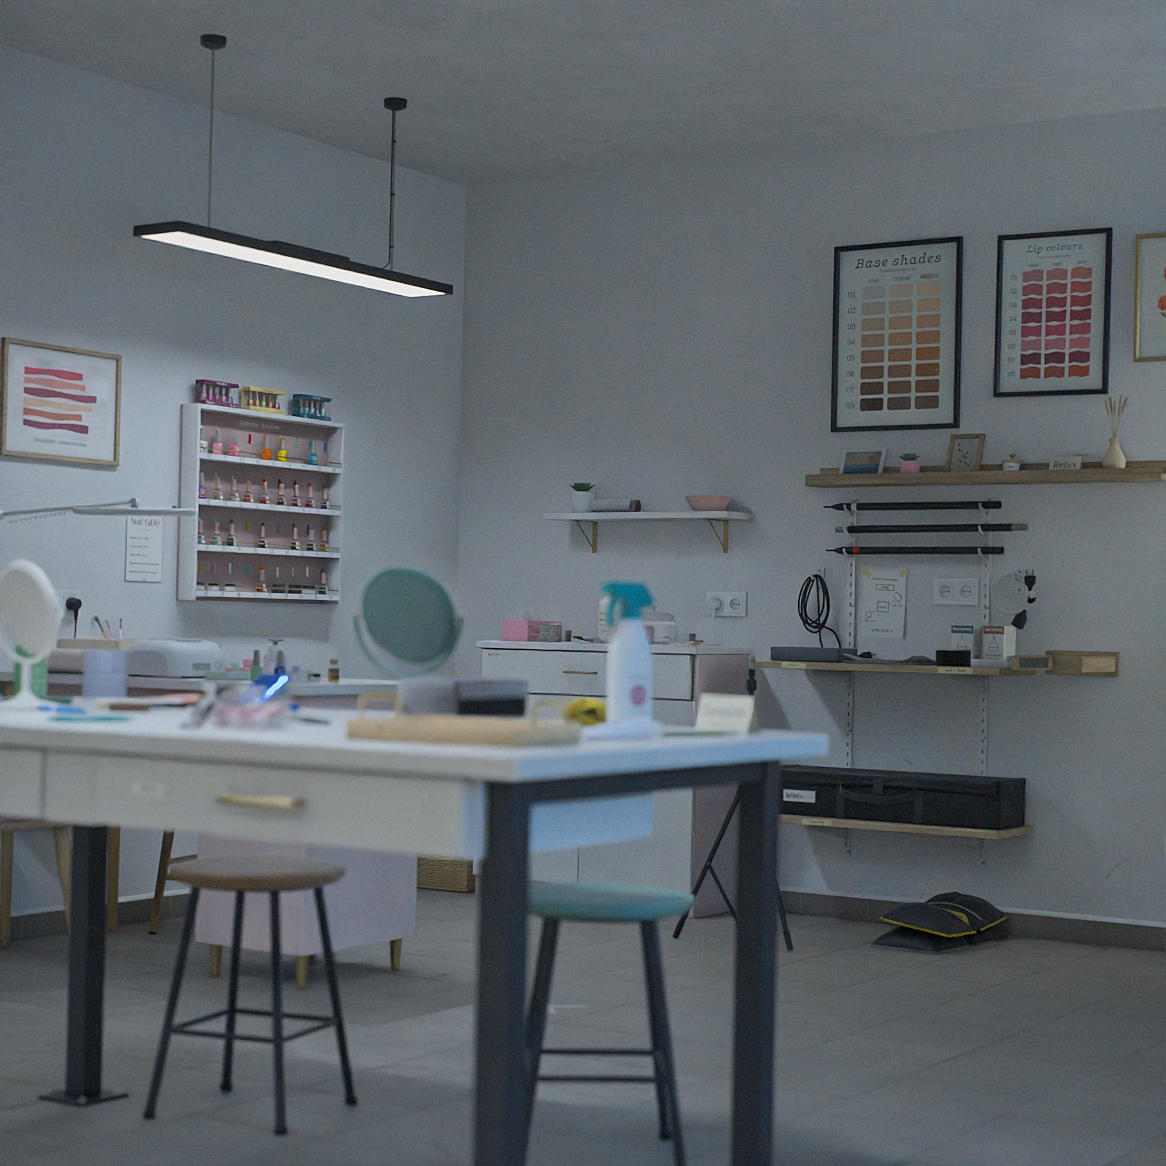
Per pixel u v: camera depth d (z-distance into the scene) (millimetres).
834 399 7005
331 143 7209
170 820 3023
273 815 2920
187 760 3008
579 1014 5141
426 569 7688
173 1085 4270
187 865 4041
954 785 6489
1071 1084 4463
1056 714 6588
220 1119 3991
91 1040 4129
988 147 6760
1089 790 6525
